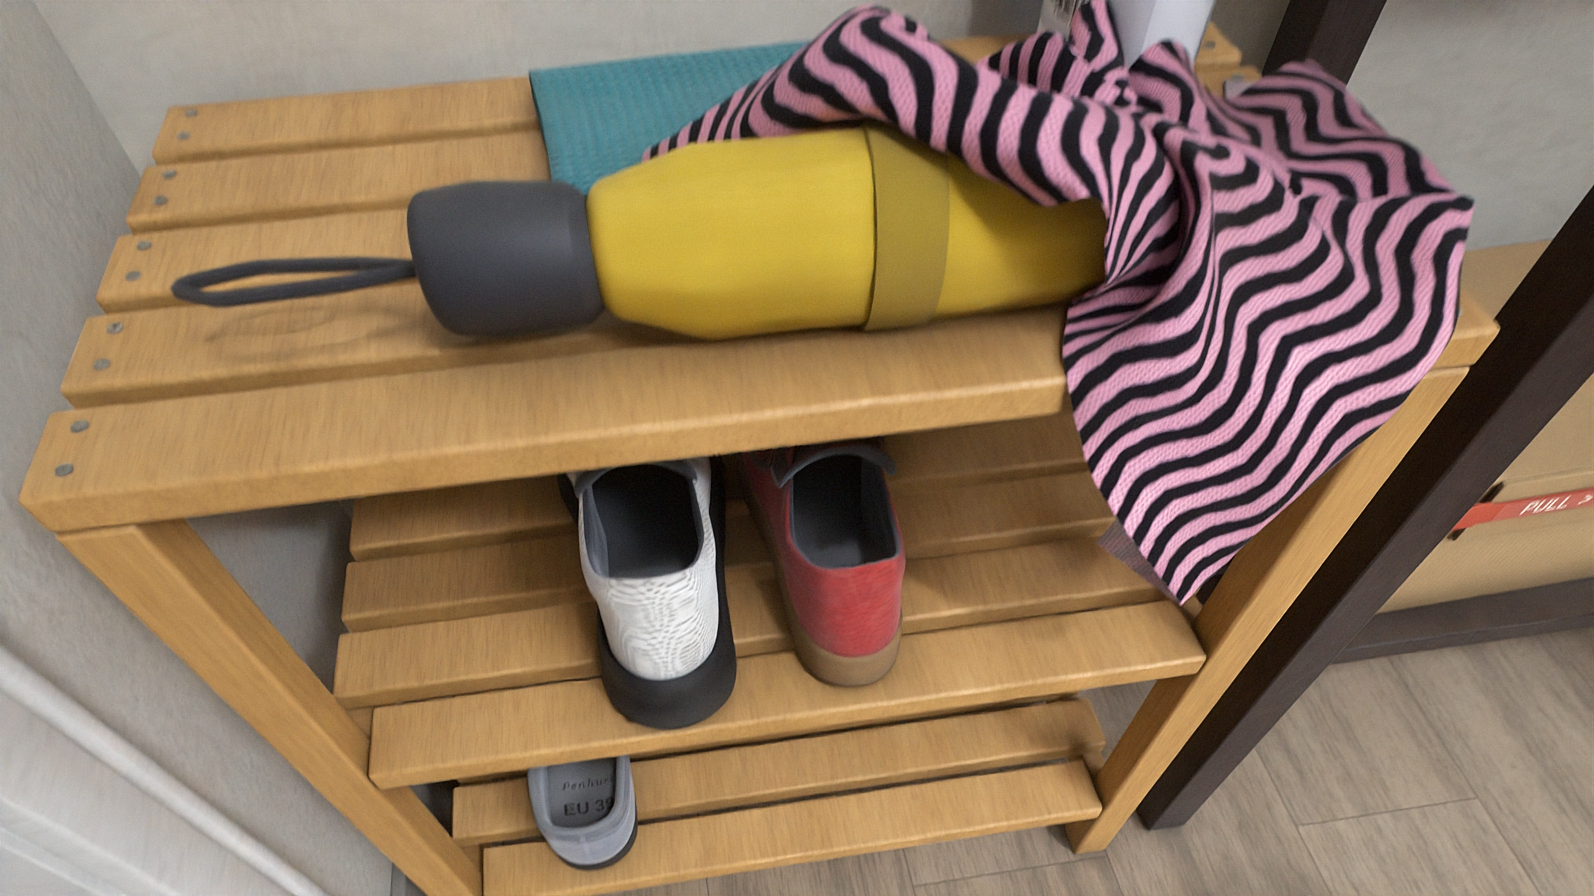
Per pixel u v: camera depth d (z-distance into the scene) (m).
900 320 0.304
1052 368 0.306
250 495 0.291
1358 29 0.431
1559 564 0.528
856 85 0.261
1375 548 0.441
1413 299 0.304
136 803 0.348
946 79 0.250
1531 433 0.380
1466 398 0.378
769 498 0.489
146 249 0.349
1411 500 0.415
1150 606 0.502
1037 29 0.453
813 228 0.273
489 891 0.620
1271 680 0.539
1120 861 0.721
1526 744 0.774
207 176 0.377
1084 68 0.310
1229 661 0.490
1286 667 0.525
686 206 0.267
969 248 0.280
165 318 0.326
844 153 0.269
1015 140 0.249
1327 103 0.373
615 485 0.524
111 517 0.290
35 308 0.355
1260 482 0.335
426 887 0.576
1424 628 0.530
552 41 0.425
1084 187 0.245
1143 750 0.577
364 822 0.490
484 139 0.390
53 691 0.314
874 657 0.450
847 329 0.319
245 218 0.367
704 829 0.643
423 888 0.577
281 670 0.381
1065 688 0.486
